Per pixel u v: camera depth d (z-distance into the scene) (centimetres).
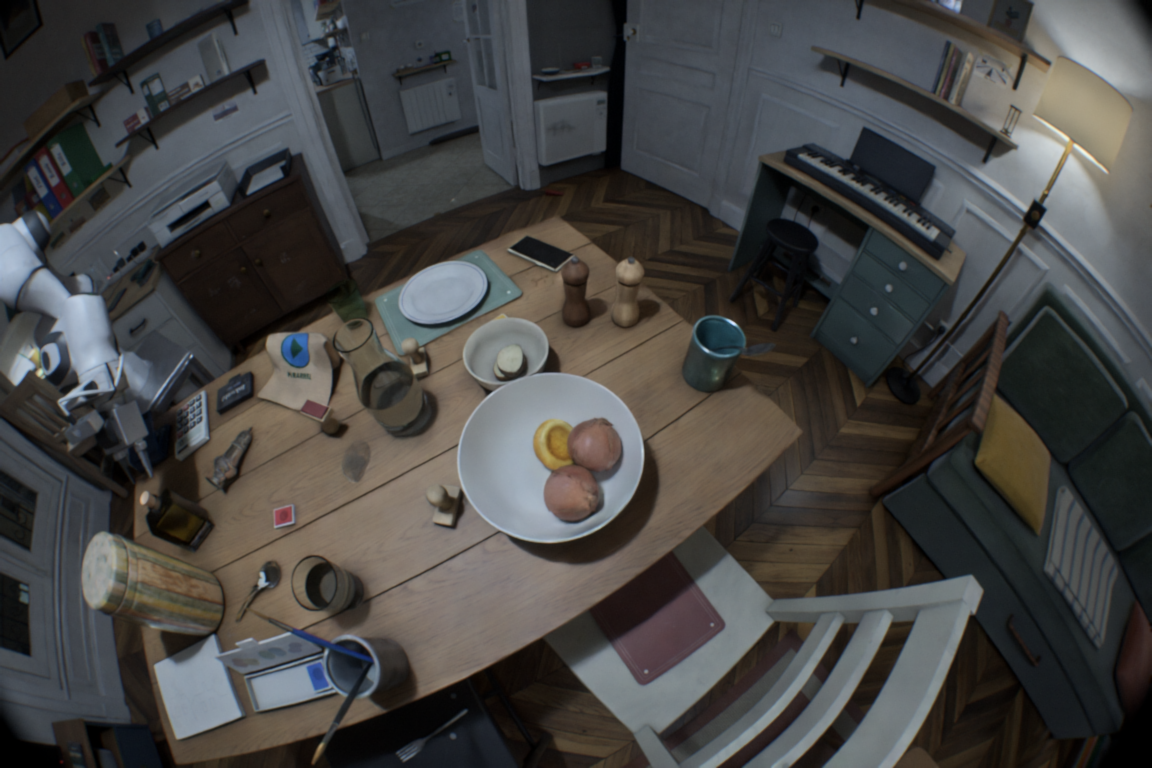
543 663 92.9
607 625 64.6
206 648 32.9
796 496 122.0
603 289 81.5
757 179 154.5
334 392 66.4
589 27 192.3
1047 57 35.9
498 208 247.3
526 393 56.5
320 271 171.0
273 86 125.1
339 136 294.4
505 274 84.8
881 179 122.2
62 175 57.7
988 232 94.6
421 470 56.9
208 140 119.7
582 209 242.5
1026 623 50.0
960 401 103.2
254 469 55.7
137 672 60.0
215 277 134.2
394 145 326.5
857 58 107.9
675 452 57.9
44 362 23.1
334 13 268.3
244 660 31.2
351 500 53.3
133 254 114.0
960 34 62.5
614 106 241.4
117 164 81.3
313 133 154.9
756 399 63.2
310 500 52.7
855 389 149.3
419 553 48.6
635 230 225.7
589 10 183.1
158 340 82.3
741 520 118.7
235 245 133.1
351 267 215.2
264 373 69.7
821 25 111.1
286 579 44.0
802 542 111.0
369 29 231.6
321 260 167.6
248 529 48.3
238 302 149.9
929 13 66.2
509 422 56.8
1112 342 50.3
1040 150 58.4
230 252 133.3
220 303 143.2
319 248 163.2
